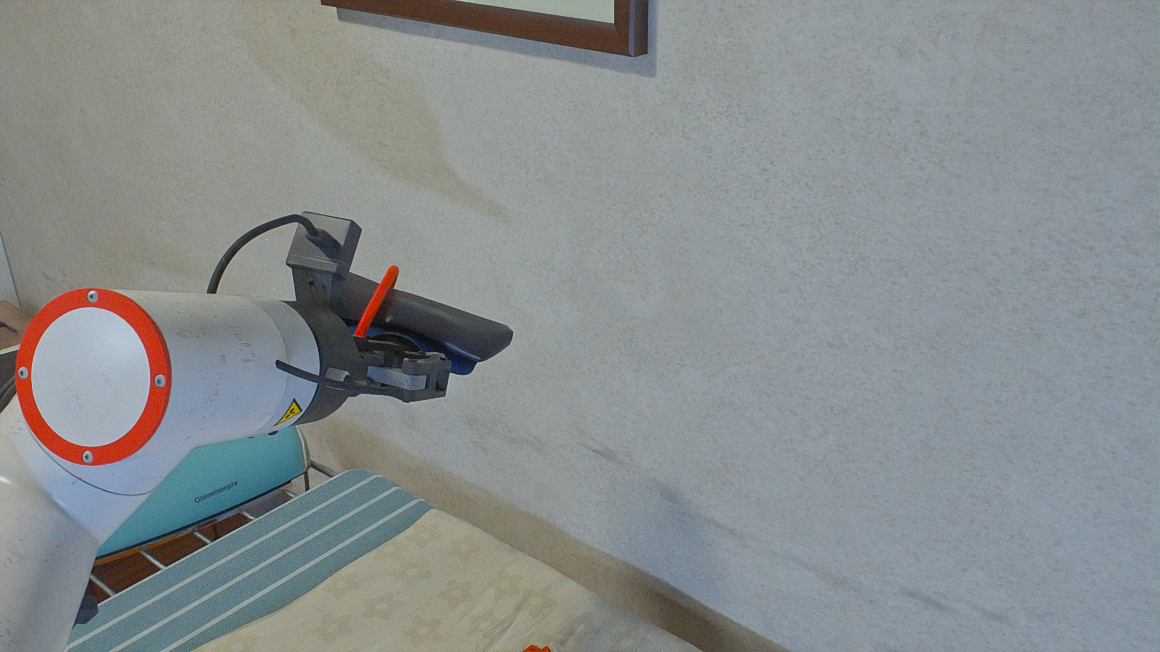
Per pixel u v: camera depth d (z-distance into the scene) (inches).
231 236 52.31
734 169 31.30
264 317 21.88
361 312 30.06
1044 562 29.05
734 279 32.71
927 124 26.95
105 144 57.94
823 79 28.42
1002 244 26.74
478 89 37.26
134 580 53.36
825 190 29.54
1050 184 25.45
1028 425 27.97
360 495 44.70
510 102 36.44
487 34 36.05
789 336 32.08
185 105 50.88
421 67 38.83
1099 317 25.77
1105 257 25.20
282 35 43.78
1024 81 25.03
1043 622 29.71
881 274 29.29
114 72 54.42
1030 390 27.59
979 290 27.57
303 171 46.20
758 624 37.27
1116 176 24.41
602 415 38.87
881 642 33.85
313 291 25.42
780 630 36.65
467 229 40.27
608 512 40.56
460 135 38.71
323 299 25.43
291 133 45.80
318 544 41.75
